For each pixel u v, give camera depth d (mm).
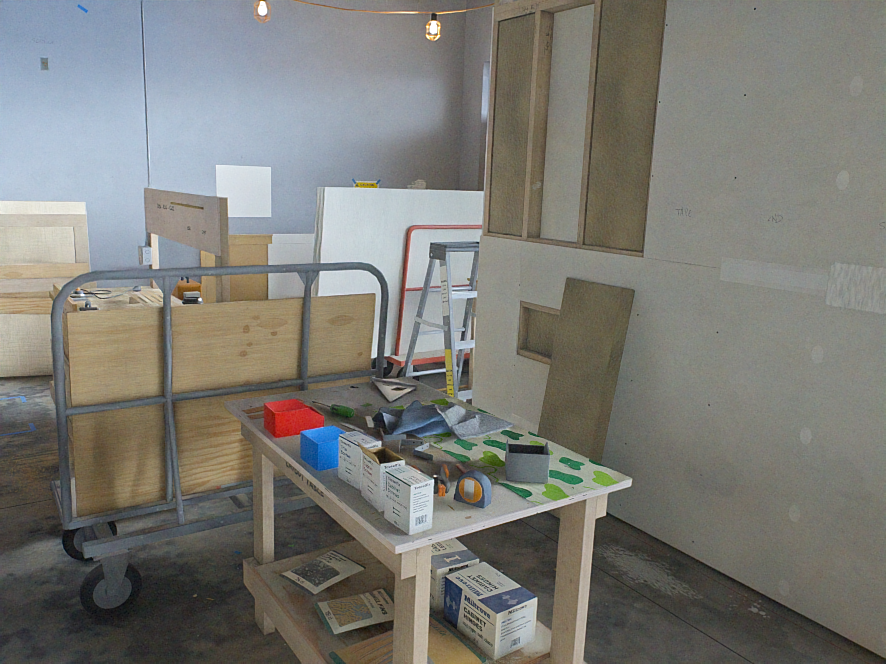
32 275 5330
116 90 5834
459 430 2140
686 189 2961
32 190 5641
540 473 1812
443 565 2186
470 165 7625
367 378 3120
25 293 5317
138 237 6132
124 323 2496
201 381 2712
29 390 5055
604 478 1866
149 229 4330
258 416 2239
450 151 7684
